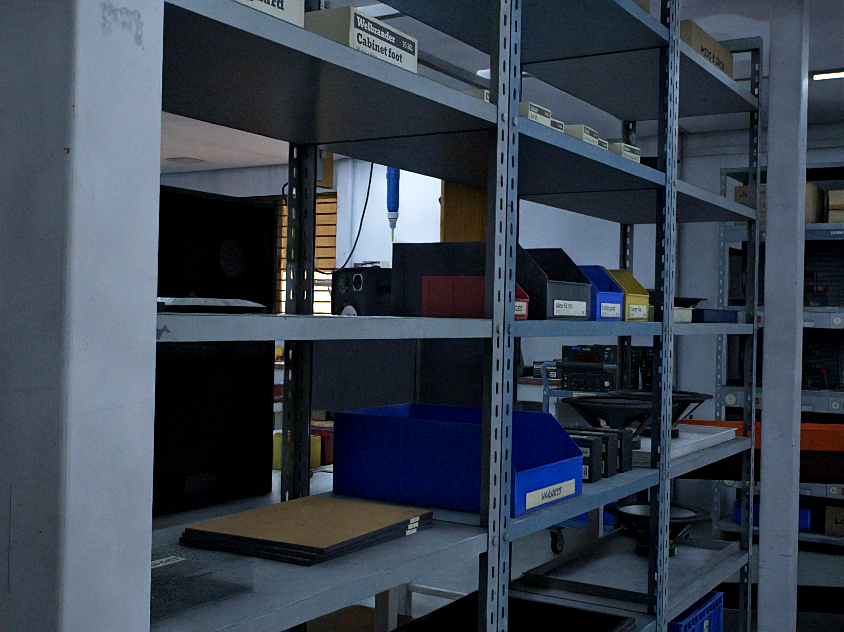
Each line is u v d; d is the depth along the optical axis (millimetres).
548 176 2271
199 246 1906
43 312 823
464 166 2148
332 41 1282
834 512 5216
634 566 2879
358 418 1961
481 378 3079
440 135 1786
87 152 823
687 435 3105
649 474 2329
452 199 2416
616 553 3035
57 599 811
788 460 3113
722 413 6007
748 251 3151
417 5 2152
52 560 813
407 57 1615
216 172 8160
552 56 2546
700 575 2810
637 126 5947
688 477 4225
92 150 827
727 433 3023
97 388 836
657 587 2382
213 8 1101
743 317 5382
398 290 2066
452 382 2931
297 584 1318
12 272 844
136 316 870
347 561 1446
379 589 1395
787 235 3123
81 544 825
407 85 1432
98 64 831
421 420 1886
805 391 5212
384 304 6532
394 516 1641
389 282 6550
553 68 2668
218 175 8148
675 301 2914
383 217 7301
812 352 5615
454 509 1847
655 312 2427
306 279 1907
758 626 3154
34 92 832
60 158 814
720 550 3105
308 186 1907
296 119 1667
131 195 863
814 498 5729
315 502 1747
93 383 832
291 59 1273
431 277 1840
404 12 2204
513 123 1703
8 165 849
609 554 3020
